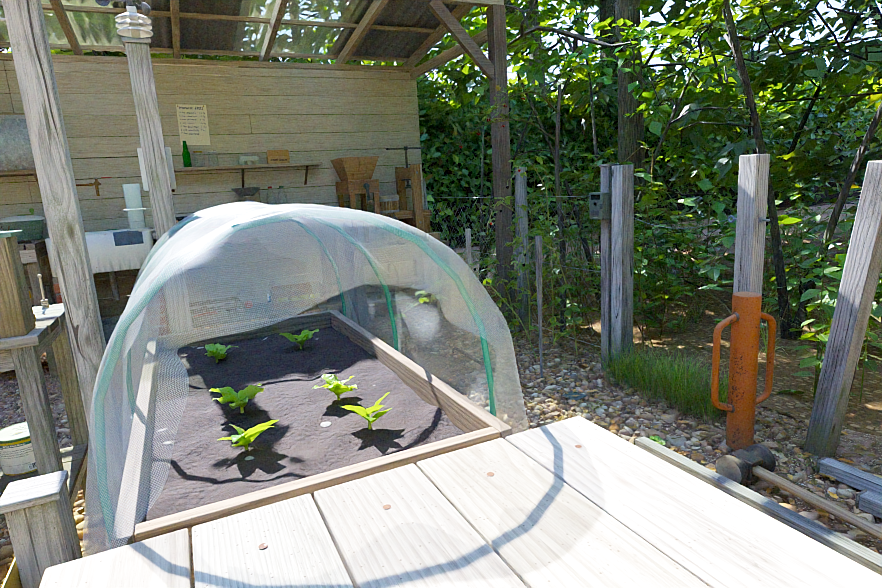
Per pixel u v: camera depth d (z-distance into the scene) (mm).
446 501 552
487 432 768
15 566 693
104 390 608
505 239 3818
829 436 1980
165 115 4102
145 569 478
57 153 1180
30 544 694
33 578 702
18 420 2868
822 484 1866
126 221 4100
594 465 603
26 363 1404
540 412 2574
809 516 1693
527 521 512
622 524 505
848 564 432
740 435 2079
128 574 473
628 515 511
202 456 841
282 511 553
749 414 2057
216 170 4309
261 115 4387
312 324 1589
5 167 3521
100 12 3446
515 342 3735
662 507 520
